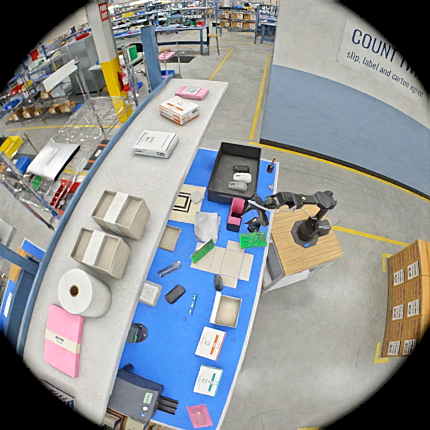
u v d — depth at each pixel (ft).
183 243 3.936
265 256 3.797
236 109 10.911
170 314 3.279
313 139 8.311
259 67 14.417
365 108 6.053
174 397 2.497
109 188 2.282
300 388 4.500
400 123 5.717
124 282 1.754
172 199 2.198
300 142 8.694
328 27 4.090
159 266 3.710
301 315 5.781
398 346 3.913
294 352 5.181
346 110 6.518
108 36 6.201
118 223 1.812
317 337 5.356
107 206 1.904
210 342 2.891
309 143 8.569
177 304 3.371
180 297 3.417
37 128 11.585
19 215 7.667
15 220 7.519
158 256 3.806
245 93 11.902
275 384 4.671
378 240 6.925
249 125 10.161
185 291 3.488
